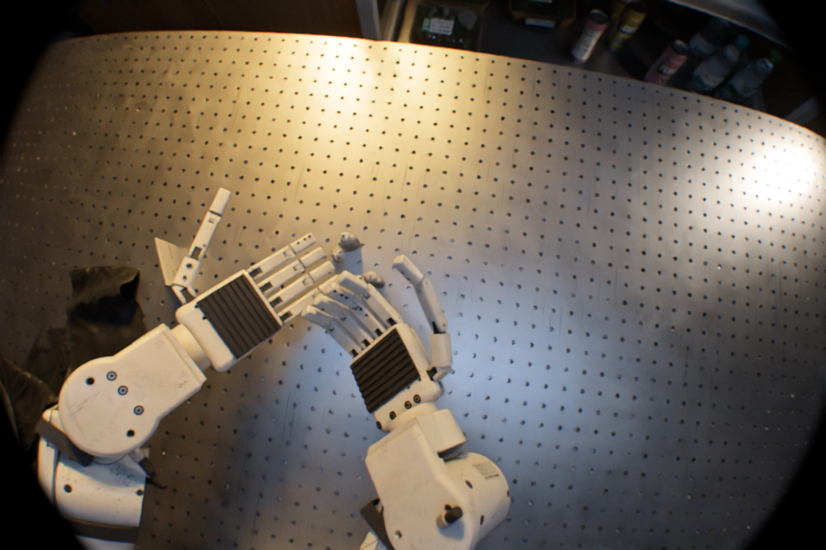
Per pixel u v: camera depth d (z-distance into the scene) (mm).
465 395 494
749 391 486
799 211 535
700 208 538
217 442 486
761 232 529
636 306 512
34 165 573
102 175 564
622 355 500
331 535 462
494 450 480
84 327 512
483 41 919
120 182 560
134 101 589
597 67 902
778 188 547
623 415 485
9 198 563
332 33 975
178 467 480
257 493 473
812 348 493
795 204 538
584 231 533
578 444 480
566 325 509
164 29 1014
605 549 452
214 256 535
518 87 578
